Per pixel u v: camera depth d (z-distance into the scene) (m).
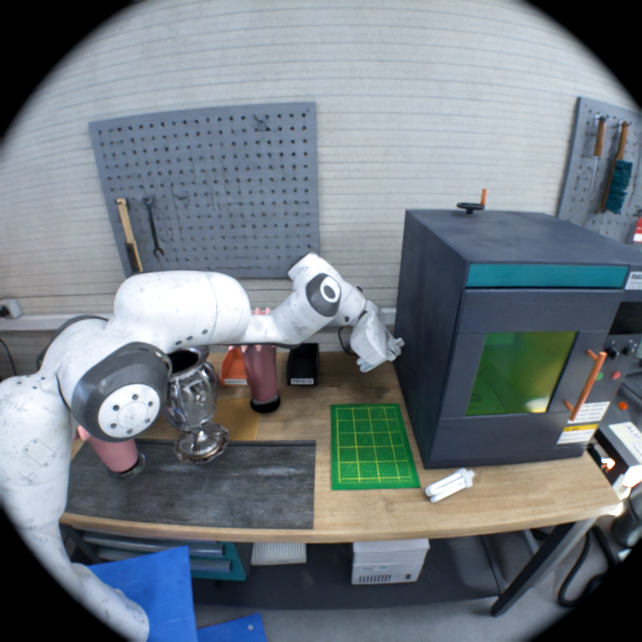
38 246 1.165
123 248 1.163
